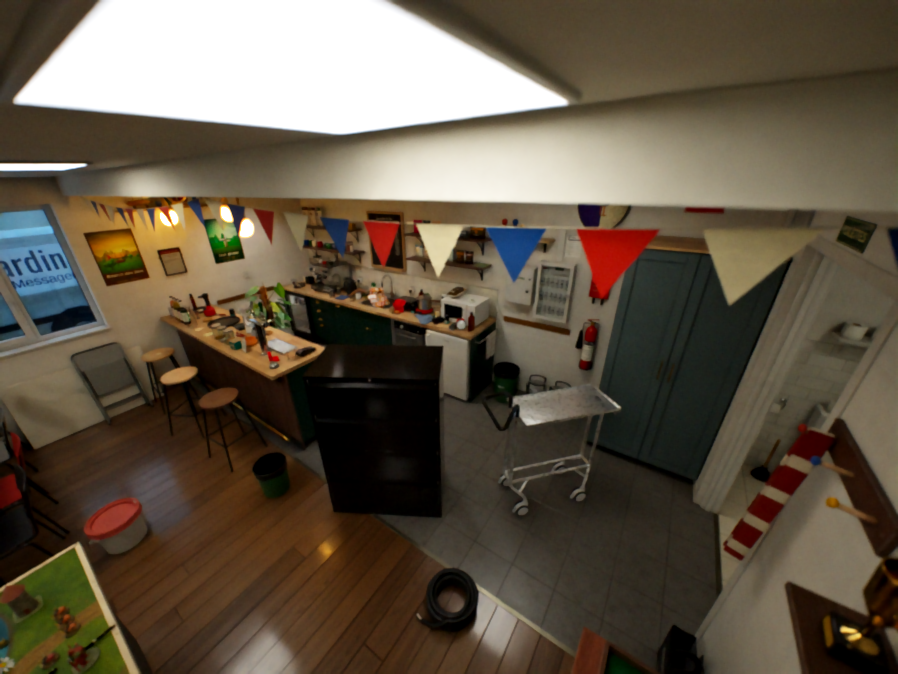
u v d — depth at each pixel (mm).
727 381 2474
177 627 2056
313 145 1101
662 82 498
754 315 2248
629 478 3016
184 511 2800
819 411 2579
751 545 1349
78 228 3518
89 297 3800
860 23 301
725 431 2454
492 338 4001
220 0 218
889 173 470
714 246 709
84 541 2567
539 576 2290
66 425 3659
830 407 2547
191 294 4454
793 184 528
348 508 2741
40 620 1329
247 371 3527
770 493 1254
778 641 1131
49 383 3555
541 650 1925
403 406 2254
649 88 533
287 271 5596
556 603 2140
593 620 2051
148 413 4020
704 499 2687
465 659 1897
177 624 2070
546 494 2886
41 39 265
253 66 346
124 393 4041
